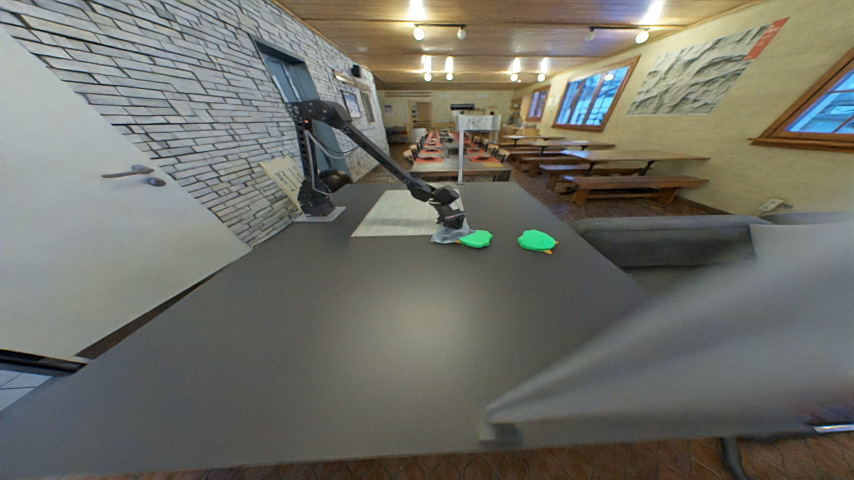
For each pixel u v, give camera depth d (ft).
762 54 6.564
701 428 0.920
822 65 5.559
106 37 3.151
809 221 2.978
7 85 2.114
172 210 3.355
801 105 5.871
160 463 0.832
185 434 0.909
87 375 1.121
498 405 0.727
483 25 8.127
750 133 6.903
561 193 9.898
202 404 1.004
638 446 2.332
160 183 3.188
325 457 0.845
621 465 2.202
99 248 2.712
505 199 3.542
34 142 2.263
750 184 6.962
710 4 6.812
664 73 9.384
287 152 6.786
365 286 1.710
